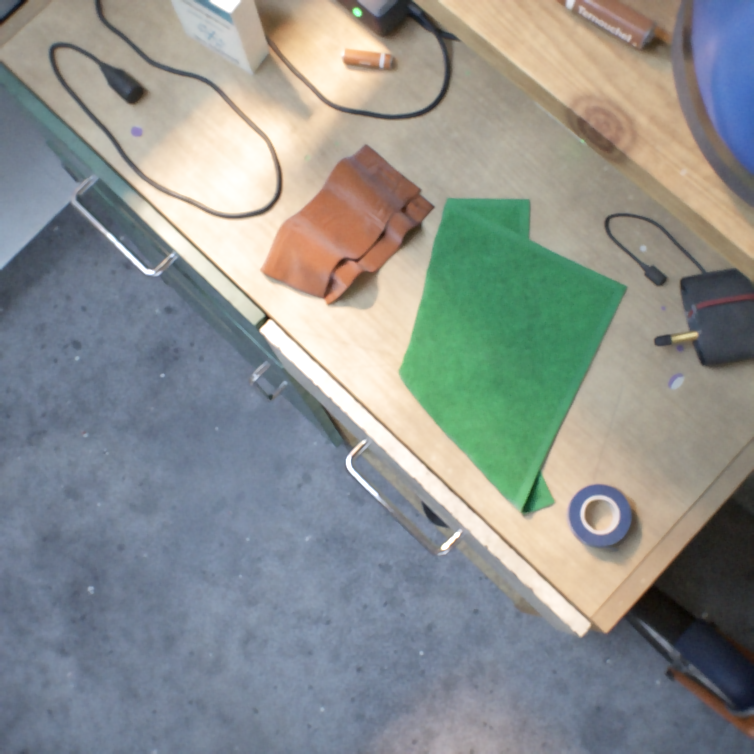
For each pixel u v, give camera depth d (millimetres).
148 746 1717
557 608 873
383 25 961
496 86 974
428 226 946
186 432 1836
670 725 1676
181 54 1002
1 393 1873
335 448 1814
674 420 892
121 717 1730
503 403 899
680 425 891
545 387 902
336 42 995
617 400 899
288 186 964
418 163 961
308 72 990
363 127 973
